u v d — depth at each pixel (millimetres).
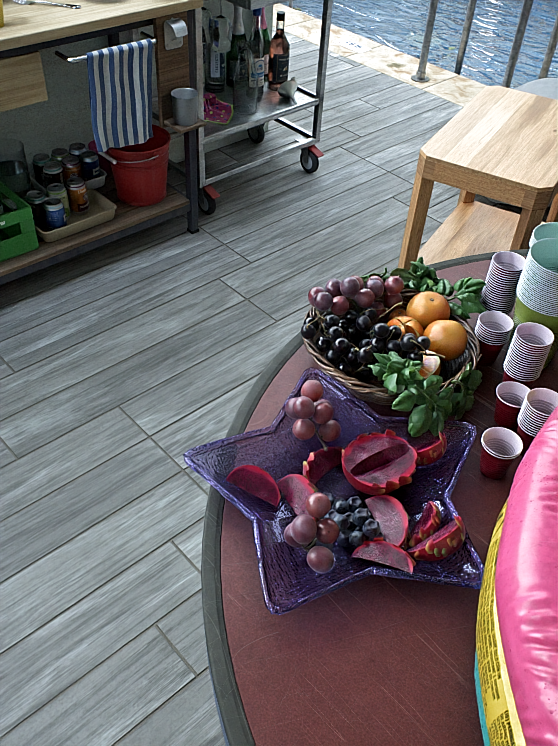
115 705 1467
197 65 2436
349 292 1096
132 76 2128
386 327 1042
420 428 960
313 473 946
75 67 2594
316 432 979
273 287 2511
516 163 1906
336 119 3516
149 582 1667
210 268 2575
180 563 1706
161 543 1743
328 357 1051
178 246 2667
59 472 1886
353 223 2837
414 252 2127
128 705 1468
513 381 1050
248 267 2591
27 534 1746
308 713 740
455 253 2271
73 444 1956
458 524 841
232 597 828
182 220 2797
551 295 1023
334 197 2977
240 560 864
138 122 2211
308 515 894
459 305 1141
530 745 543
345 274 2586
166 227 2756
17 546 1721
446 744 725
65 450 1940
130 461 1922
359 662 780
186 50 2271
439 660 786
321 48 2795
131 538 1750
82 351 2227
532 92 3017
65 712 1454
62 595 1635
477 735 733
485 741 698
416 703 752
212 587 836
